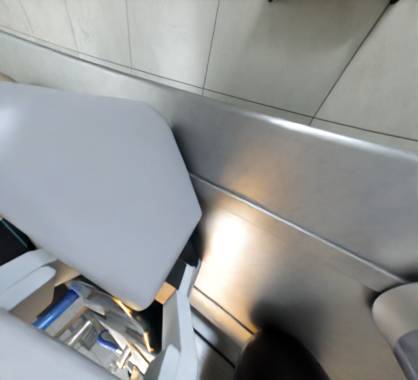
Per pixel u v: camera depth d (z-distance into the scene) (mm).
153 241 58
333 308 91
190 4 694
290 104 666
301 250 82
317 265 84
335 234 72
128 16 859
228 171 86
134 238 51
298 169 68
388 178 55
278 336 116
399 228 60
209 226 115
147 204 58
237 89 742
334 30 530
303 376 92
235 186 88
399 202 57
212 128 79
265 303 121
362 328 87
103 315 97
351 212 65
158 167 68
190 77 830
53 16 1135
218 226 110
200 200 108
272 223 83
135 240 51
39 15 1199
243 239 103
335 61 556
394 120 551
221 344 198
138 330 80
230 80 740
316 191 68
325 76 582
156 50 860
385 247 65
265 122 66
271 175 75
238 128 73
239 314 149
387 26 486
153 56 884
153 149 67
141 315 70
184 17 726
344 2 502
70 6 1025
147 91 90
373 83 538
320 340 108
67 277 61
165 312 68
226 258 121
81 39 1098
